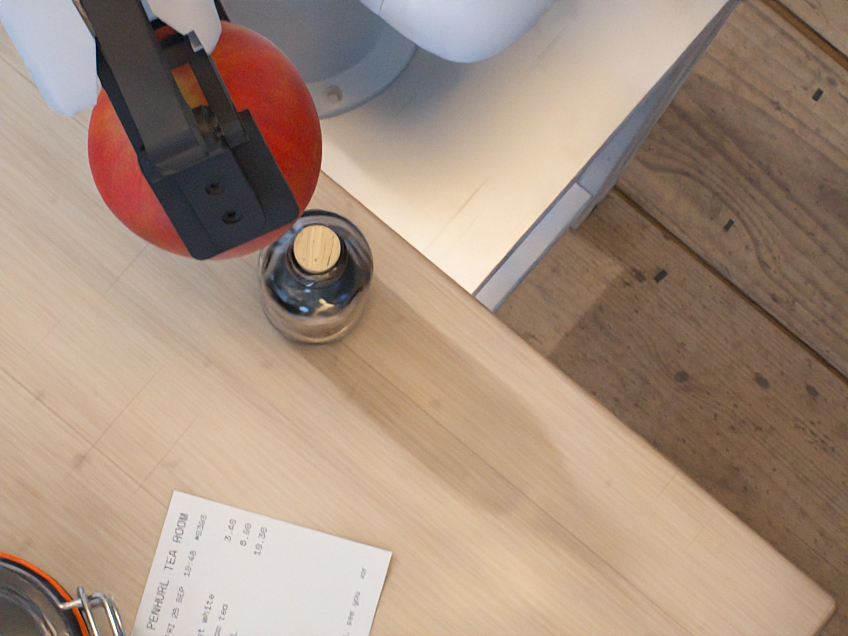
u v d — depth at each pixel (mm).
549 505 881
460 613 874
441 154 1093
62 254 884
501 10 803
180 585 870
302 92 670
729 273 1664
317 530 875
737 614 880
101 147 666
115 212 671
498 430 884
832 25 1692
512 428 884
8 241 884
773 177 1674
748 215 1670
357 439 881
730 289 1664
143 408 878
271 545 873
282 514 875
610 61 1103
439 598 874
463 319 889
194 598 869
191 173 623
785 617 880
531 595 876
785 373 1657
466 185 1091
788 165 1676
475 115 1096
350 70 1085
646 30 1106
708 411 1649
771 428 1650
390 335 887
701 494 885
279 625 870
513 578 877
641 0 1108
